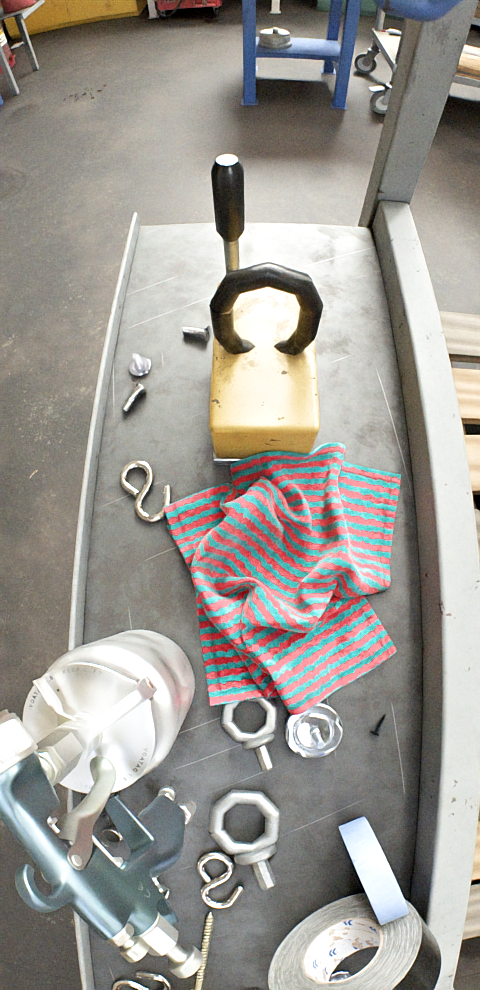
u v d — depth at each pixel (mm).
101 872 118
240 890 281
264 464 384
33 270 1301
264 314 374
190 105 1638
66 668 220
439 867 250
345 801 316
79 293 1258
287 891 286
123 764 204
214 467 418
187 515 395
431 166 1472
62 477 1065
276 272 270
